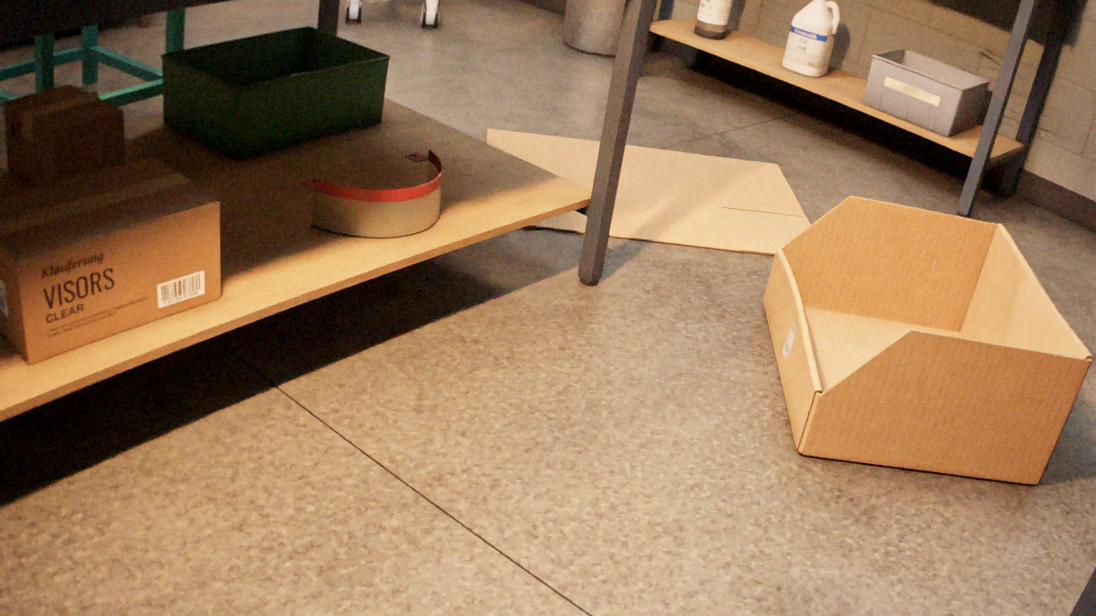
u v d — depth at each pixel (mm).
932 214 2428
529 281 2410
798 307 2233
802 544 1831
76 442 1662
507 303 2310
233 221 1972
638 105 3596
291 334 2055
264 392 1884
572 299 2378
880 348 2457
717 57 4110
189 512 1592
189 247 1632
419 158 2171
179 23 2468
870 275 2511
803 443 2029
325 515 1656
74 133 1893
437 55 3701
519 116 3297
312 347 2032
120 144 2005
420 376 2022
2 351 1495
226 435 1763
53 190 1577
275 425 1813
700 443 2018
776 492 1939
